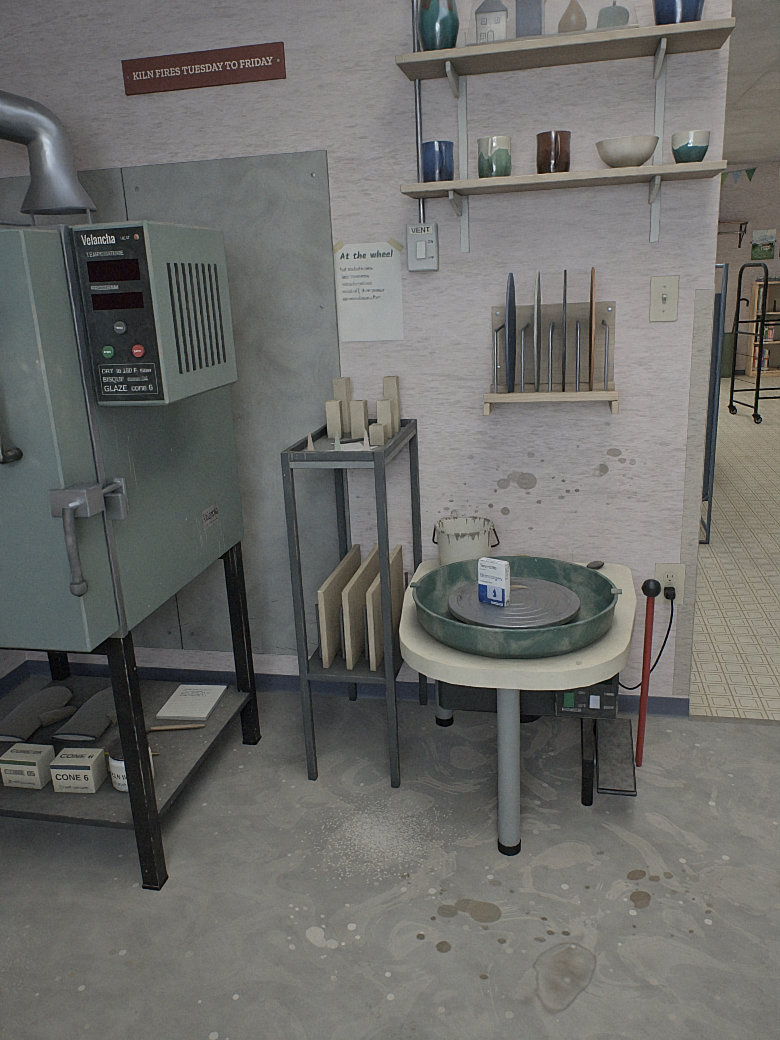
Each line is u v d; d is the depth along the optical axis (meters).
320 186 2.198
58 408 1.423
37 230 1.363
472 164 2.114
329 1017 1.491
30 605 1.528
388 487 2.414
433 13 1.889
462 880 1.813
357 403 2.158
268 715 2.551
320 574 2.528
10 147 2.363
